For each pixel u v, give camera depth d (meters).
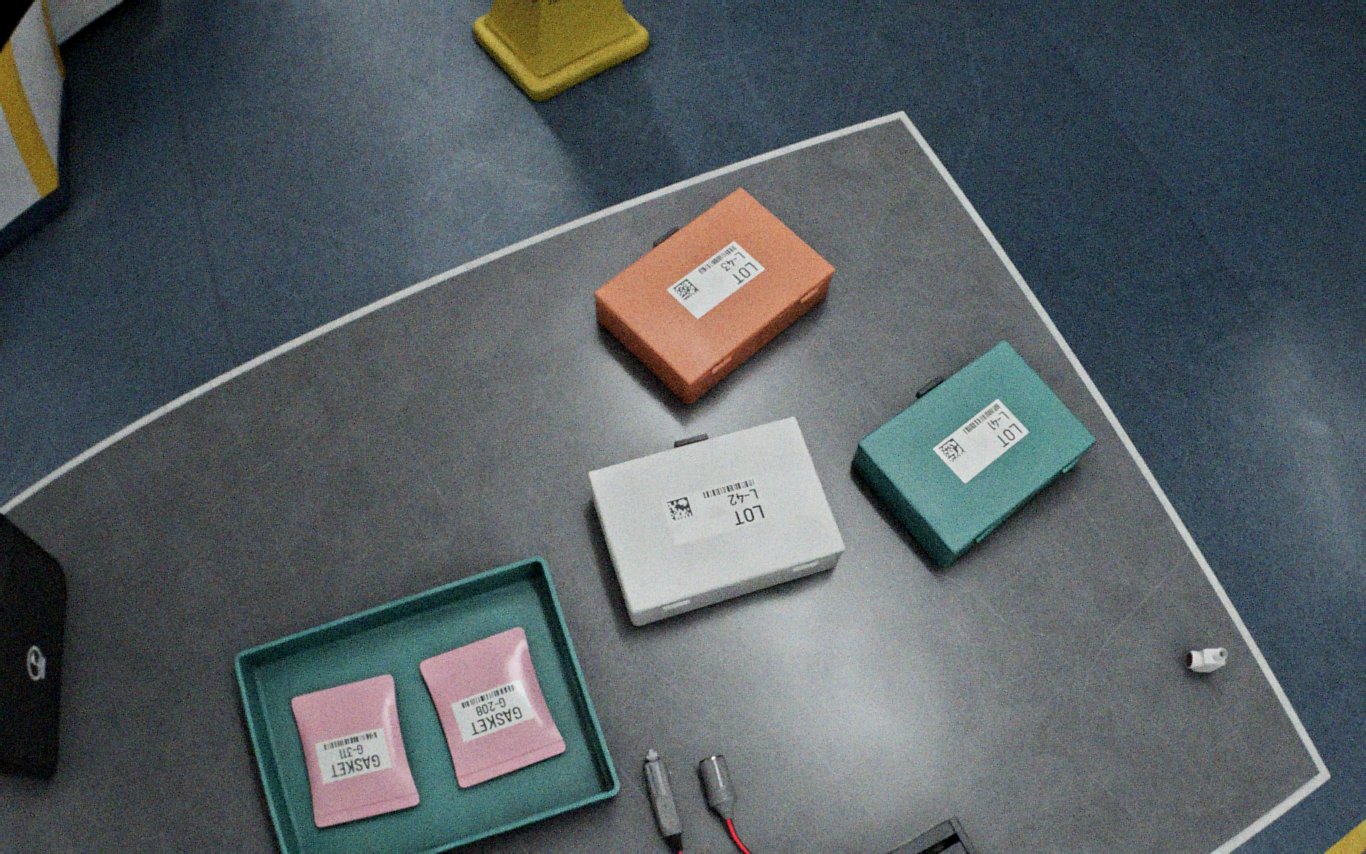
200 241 1.922
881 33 2.377
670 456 0.981
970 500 1.018
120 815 0.828
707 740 0.956
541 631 0.956
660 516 0.961
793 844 0.939
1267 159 2.471
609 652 0.965
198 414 0.962
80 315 1.822
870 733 0.983
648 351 1.023
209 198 1.957
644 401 1.048
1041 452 1.047
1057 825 0.984
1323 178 2.492
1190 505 2.103
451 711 0.904
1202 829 1.006
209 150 1.993
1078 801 0.995
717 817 0.935
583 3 2.038
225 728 0.877
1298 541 2.123
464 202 2.047
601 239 1.099
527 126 2.130
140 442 0.941
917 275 1.148
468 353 1.033
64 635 0.866
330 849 0.860
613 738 0.942
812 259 1.074
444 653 0.925
